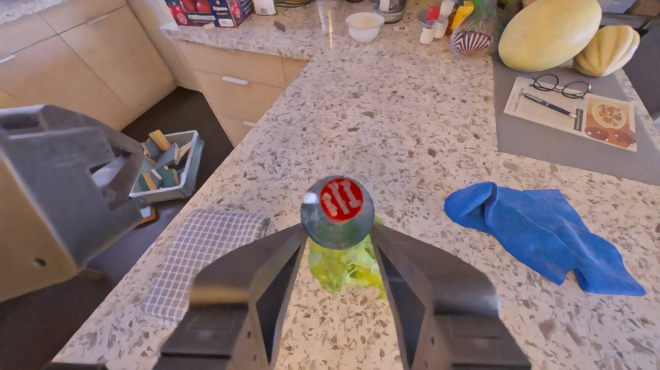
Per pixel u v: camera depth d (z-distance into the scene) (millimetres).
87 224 60
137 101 2027
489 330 60
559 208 423
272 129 599
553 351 310
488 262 381
